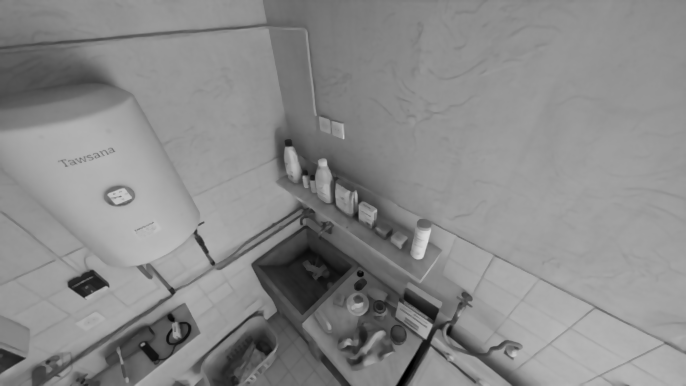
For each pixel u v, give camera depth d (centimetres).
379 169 116.7
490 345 119.4
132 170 74.9
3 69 73.4
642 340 71.5
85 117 62.8
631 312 70.6
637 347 73.3
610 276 70.1
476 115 74.9
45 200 68.0
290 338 216.6
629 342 74.2
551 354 96.5
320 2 95.4
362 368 125.3
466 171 85.9
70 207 69.8
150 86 100.1
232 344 206.6
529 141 68.4
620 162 57.5
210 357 185.8
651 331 69.4
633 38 48.0
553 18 54.2
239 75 124.0
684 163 50.9
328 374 194.2
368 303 152.8
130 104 74.0
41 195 66.8
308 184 151.6
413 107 88.6
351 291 161.9
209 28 106.9
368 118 106.3
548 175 69.0
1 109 57.3
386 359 130.0
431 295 134.2
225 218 151.3
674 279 60.6
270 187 168.0
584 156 61.6
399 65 84.8
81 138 63.3
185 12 98.9
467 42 67.6
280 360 203.2
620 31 48.7
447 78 75.7
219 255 159.3
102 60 87.5
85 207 71.0
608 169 59.6
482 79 69.3
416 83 83.5
